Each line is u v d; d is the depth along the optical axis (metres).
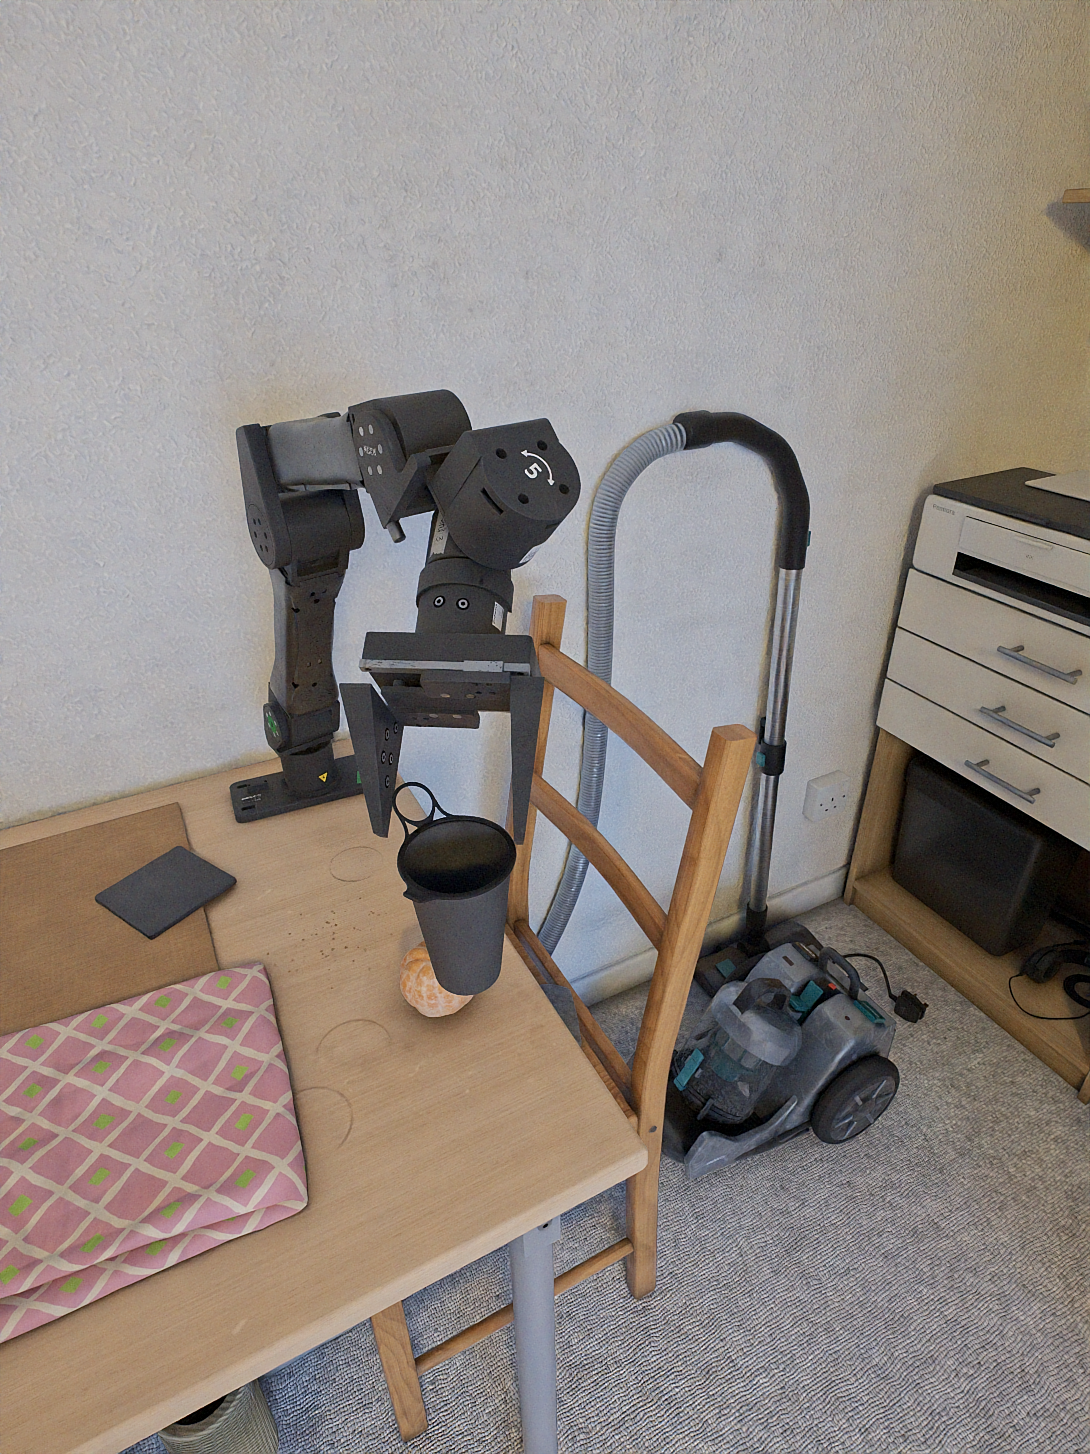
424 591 0.519
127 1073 0.668
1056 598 1.286
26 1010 0.736
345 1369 1.144
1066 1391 1.109
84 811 0.995
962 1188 1.342
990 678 1.393
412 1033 0.715
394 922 0.828
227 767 1.089
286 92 0.801
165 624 0.972
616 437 1.133
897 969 1.732
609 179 0.976
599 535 1.149
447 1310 1.204
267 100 0.797
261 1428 1.012
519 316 0.999
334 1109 0.655
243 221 0.831
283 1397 1.118
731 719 1.498
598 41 0.905
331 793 1.000
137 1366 0.510
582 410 1.092
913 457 1.411
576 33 0.892
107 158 0.762
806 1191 1.342
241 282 0.854
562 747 1.342
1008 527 1.282
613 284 1.035
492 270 0.961
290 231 0.853
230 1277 0.552
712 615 1.362
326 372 0.929
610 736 1.379
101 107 0.745
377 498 0.545
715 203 1.048
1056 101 1.217
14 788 0.977
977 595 1.376
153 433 0.878
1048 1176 1.356
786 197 1.089
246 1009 0.717
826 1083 1.347
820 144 1.078
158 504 0.911
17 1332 0.520
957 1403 1.100
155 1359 0.513
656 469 1.186
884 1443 1.066
